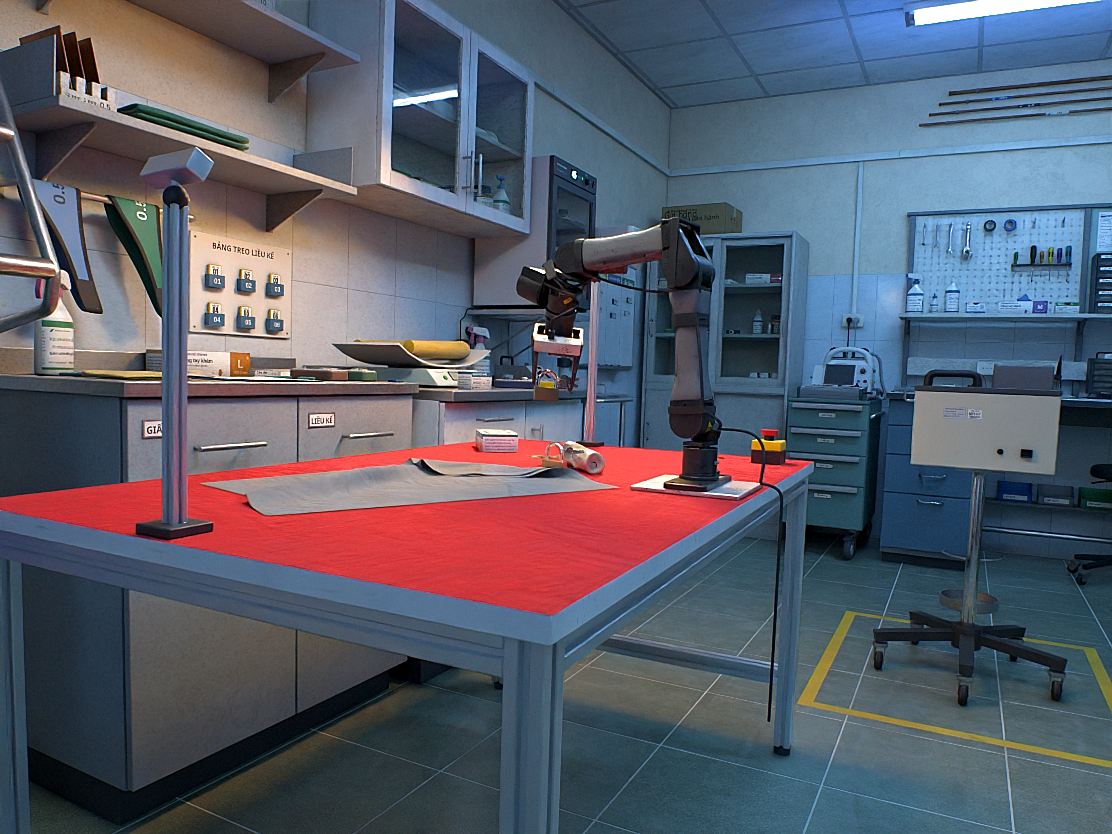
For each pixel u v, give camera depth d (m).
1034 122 4.313
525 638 0.659
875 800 1.768
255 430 1.744
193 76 2.082
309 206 2.482
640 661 2.607
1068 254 4.201
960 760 1.967
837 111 4.792
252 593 0.812
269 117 2.319
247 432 1.725
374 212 2.753
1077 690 2.443
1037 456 2.319
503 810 0.689
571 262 1.520
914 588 3.641
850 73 4.533
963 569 4.009
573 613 0.686
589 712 2.199
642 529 1.021
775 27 3.971
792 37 4.084
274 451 1.797
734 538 1.266
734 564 4.013
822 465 4.221
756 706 2.272
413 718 2.121
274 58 2.248
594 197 3.420
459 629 0.700
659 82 4.802
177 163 0.850
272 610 0.801
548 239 3.107
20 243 1.724
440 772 1.839
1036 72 4.295
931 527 4.016
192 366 1.977
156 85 1.989
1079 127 4.215
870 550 4.446
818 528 4.964
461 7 3.126
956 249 4.495
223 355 2.059
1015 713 2.261
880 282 4.727
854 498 4.155
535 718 0.670
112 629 1.523
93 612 1.549
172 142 1.782
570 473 1.472
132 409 1.479
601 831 1.620
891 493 4.098
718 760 1.941
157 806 1.642
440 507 1.133
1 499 1.068
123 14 1.896
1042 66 4.280
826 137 4.829
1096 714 2.262
